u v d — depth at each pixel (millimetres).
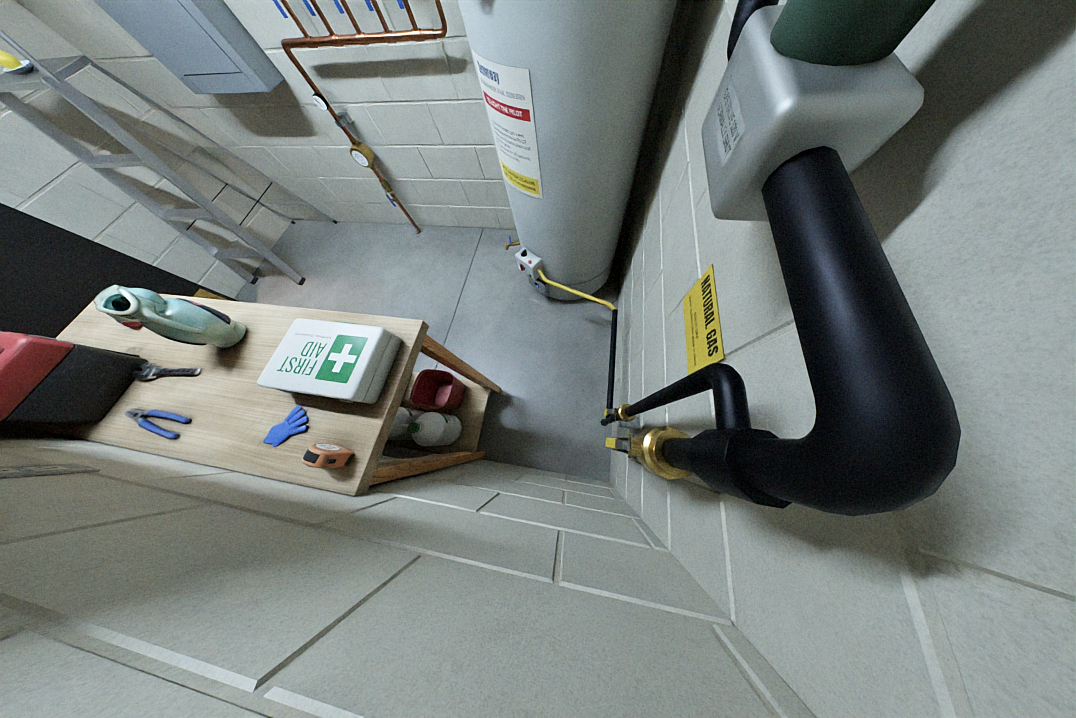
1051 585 109
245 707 151
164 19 1008
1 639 166
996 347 131
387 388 590
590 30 547
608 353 1505
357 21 1028
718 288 413
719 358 383
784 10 159
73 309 1224
